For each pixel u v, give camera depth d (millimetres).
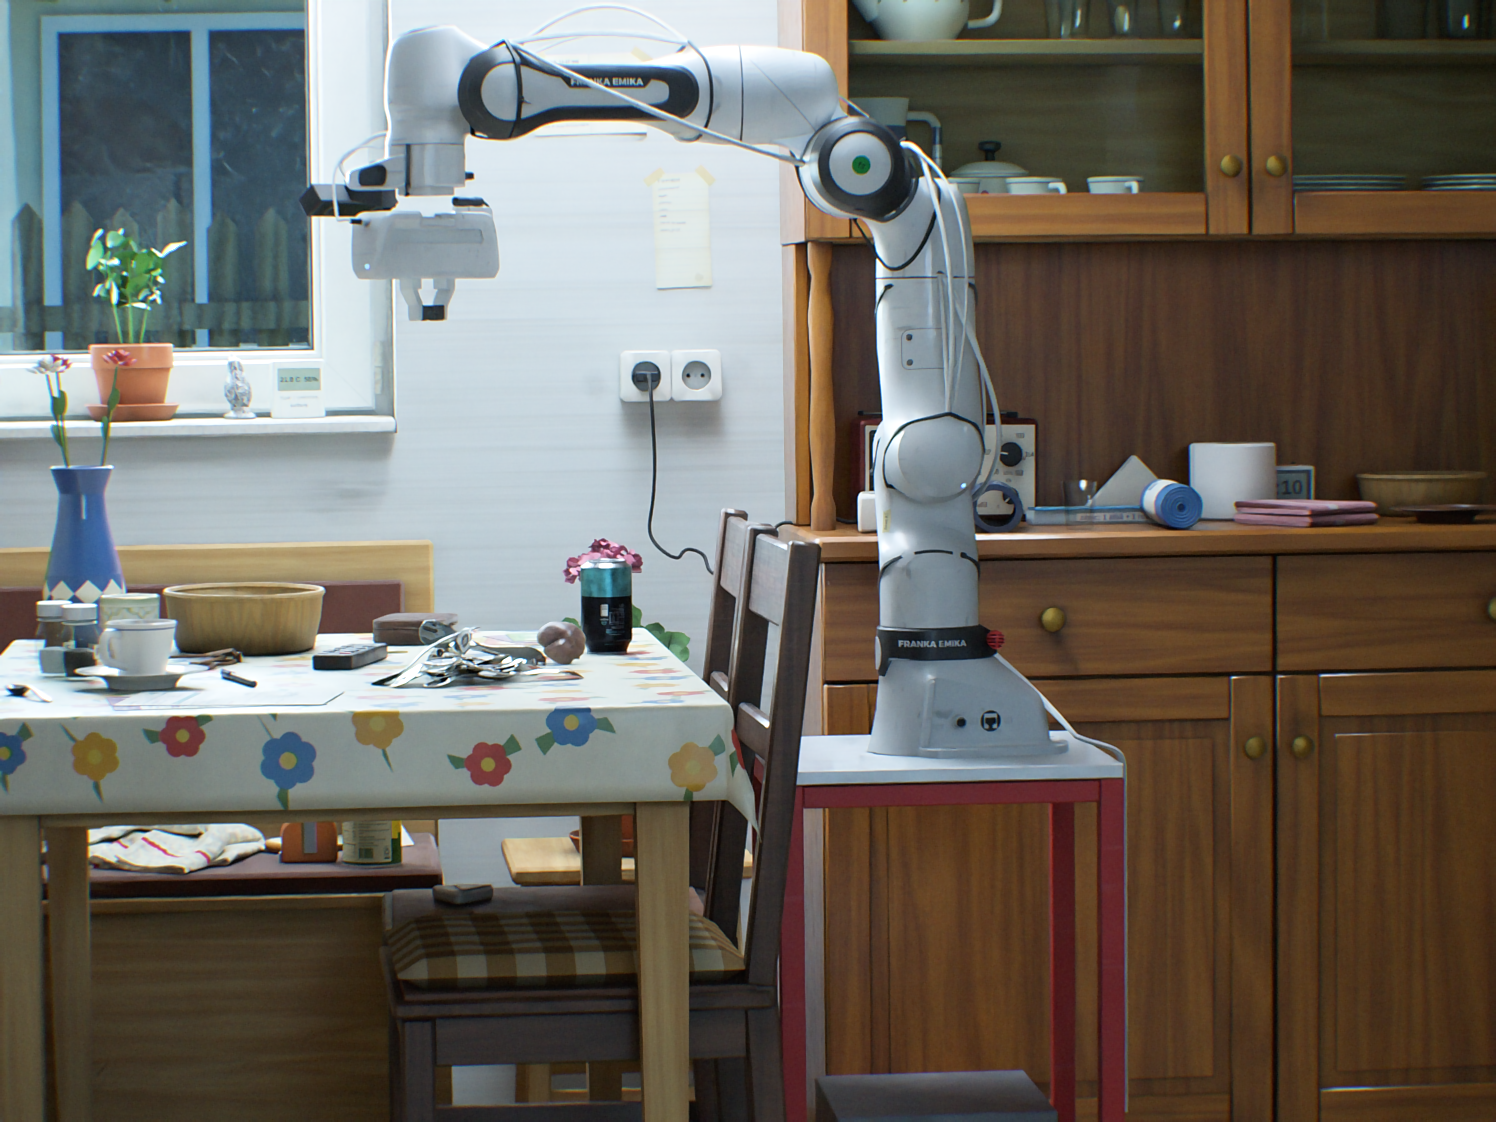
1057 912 4994
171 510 5623
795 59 4720
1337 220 5442
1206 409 5729
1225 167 5395
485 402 5654
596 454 5672
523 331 5653
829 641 5292
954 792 4625
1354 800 5369
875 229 4752
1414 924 5386
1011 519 5363
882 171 4661
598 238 5655
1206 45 5413
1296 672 5371
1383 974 5386
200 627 4869
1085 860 5341
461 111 4632
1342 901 5376
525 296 5651
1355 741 5365
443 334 5643
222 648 4860
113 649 4439
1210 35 5412
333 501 5643
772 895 4335
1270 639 5345
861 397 5684
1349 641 5354
